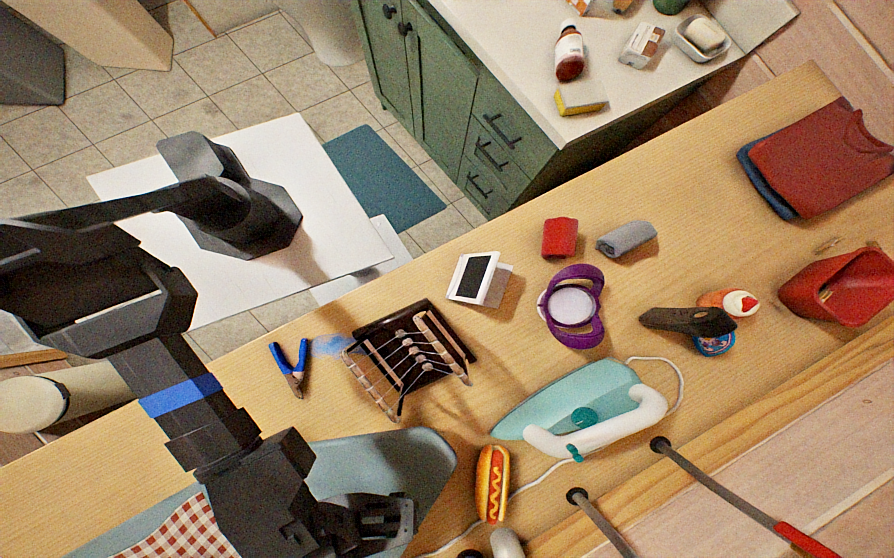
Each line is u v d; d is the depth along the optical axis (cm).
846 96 58.2
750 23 60.2
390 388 48.9
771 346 54.8
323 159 55.9
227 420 21.7
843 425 44.0
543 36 60.5
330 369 48.3
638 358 51.9
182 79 136.0
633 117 71.2
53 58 127.3
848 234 57.0
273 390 47.4
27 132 129.9
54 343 20.2
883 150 54.3
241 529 20.5
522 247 51.7
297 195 55.3
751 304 46.6
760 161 51.4
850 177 53.1
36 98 125.7
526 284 51.5
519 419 46.6
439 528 48.7
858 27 51.9
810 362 55.3
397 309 49.5
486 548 49.2
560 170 87.9
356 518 30.0
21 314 19.7
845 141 53.9
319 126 140.2
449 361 31.8
